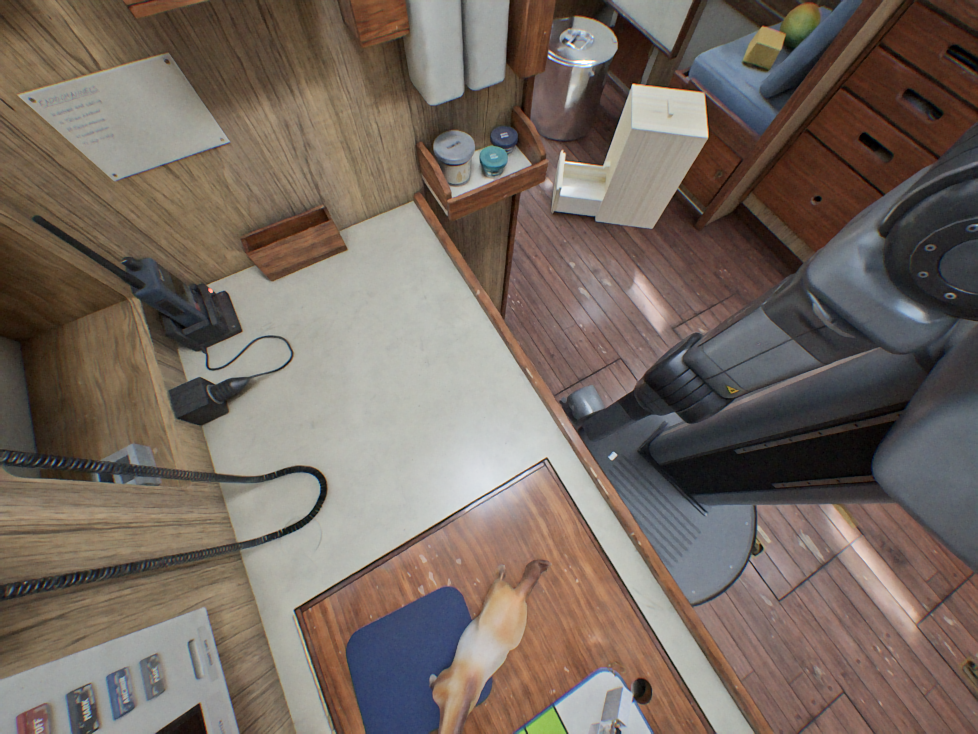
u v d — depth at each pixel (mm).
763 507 1336
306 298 661
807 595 1240
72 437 513
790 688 1149
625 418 754
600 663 481
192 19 393
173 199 527
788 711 1128
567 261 1695
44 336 565
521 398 605
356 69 508
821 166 1374
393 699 461
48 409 526
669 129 1346
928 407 300
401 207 739
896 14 1065
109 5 359
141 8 317
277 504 540
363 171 640
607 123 2022
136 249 558
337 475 556
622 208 1686
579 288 1645
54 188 451
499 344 638
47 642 270
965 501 292
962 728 1123
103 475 477
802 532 1309
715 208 1646
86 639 294
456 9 443
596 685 471
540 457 572
